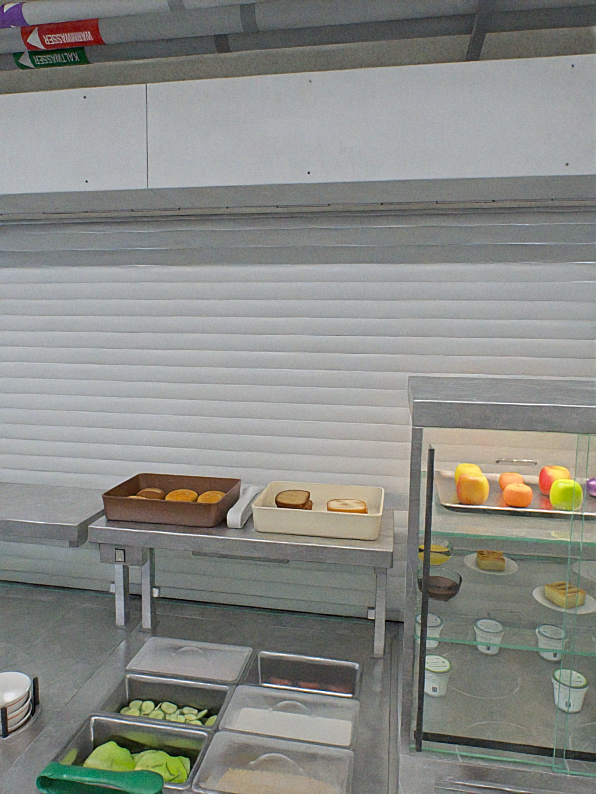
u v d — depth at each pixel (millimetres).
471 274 1659
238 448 1847
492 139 1302
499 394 1125
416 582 1061
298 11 1322
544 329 1639
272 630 1765
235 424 1840
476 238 1646
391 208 1640
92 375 1912
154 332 1858
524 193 1457
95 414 1927
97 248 1862
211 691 1484
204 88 1408
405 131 1335
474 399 1038
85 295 1885
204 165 1429
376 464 1771
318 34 1419
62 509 1583
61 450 1964
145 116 1443
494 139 1302
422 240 1674
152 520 1471
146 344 1865
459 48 1513
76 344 1911
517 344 1657
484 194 1475
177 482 1703
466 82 1299
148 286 1842
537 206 1584
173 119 1431
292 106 1375
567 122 1270
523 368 1662
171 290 1829
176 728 1318
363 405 1761
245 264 1780
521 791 1064
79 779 1109
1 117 1514
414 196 1510
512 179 1325
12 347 1959
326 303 1745
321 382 1774
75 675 1520
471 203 1560
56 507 1599
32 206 1690
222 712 1375
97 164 1480
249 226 1762
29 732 1301
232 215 1744
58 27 1425
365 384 1750
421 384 1313
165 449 1895
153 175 1456
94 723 1351
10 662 1573
